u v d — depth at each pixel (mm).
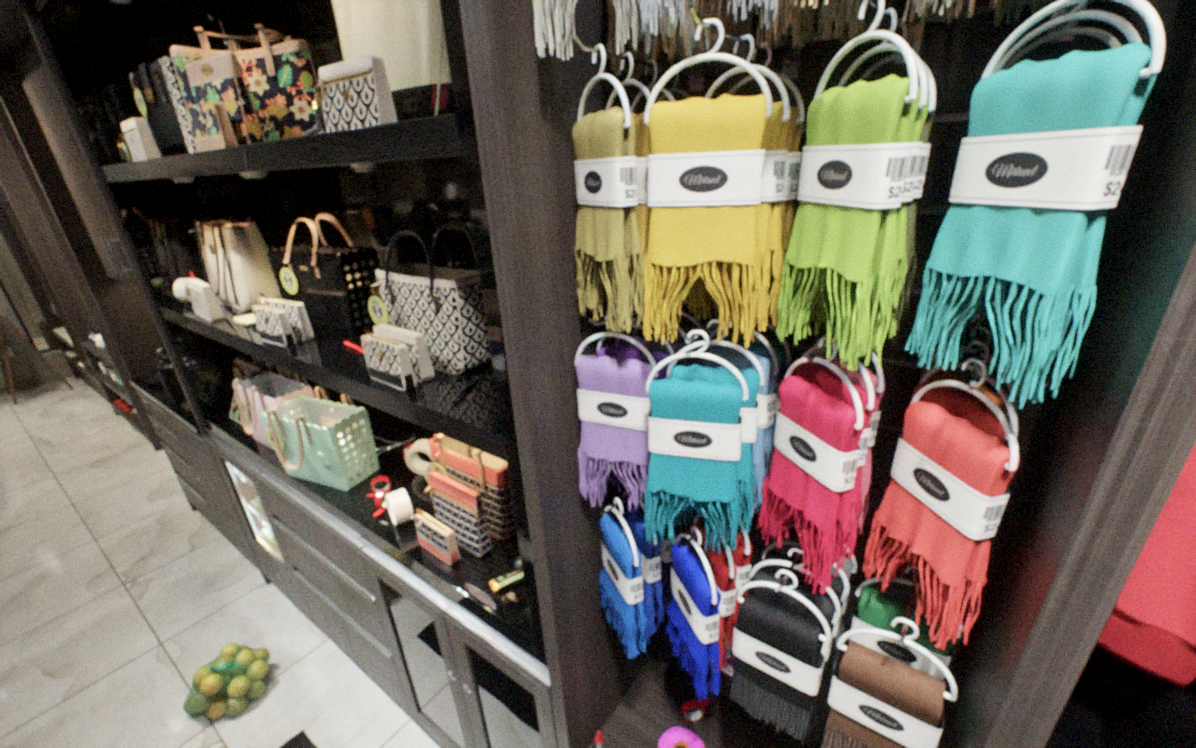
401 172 1425
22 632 2347
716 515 742
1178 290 325
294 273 1469
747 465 749
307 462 1606
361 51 939
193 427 2207
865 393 632
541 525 863
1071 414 509
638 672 1340
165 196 1885
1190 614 505
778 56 668
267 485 1853
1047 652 450
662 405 690
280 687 2031
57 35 1599
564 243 756
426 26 832
